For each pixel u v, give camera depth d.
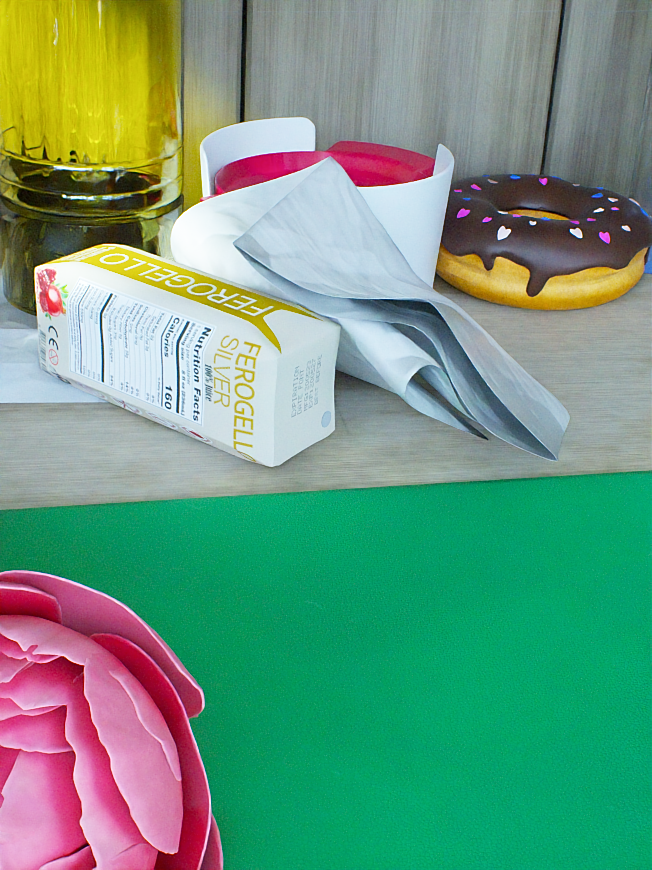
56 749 0.223
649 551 0.387
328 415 0.432
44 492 0.404
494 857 0.278
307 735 0.308
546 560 0.380
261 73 0.604
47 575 0.243
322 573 0.368
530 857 0.278
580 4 0.617
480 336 0.435
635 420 0.469
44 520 0.385
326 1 0.594
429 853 0.278
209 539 0.380
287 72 0.606
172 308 0.420
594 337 0.534
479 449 0.444
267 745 0.304
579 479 0.423
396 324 0.474
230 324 0.409
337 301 0.417
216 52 0.596
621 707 0.323
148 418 0.446
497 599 0.361
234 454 0.426
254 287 0.445
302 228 0.443
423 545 0.384
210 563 0.369
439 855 0.277
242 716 0.313
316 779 0.295
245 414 0.410
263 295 0.427
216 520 0.390
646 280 0.594
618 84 0.638
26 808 0.217
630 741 0.312
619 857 0.279
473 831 0.284
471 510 0.402
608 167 0.657
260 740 0.306
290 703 0.318
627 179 0.662
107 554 0.371
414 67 0.615
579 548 0.387
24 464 0.419
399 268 0.468
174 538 0.380
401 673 0.330
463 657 0.338
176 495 0.407
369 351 0.410
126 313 0.427
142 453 0.429
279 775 0.296
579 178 0.657
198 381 0.415
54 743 0.224
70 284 0.441
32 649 0.226
